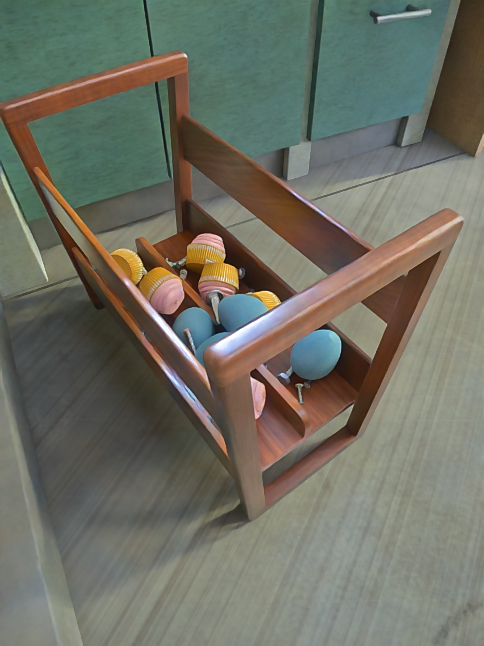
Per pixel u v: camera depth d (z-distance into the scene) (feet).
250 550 1.916
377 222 3.276
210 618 1.757
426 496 2.050
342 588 1.820
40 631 1.479
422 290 1.468
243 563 1.884
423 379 2.443
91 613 1.766
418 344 2.590
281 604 1.786
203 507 2.031
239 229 3.234
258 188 2.012
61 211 1.877
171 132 2.363
